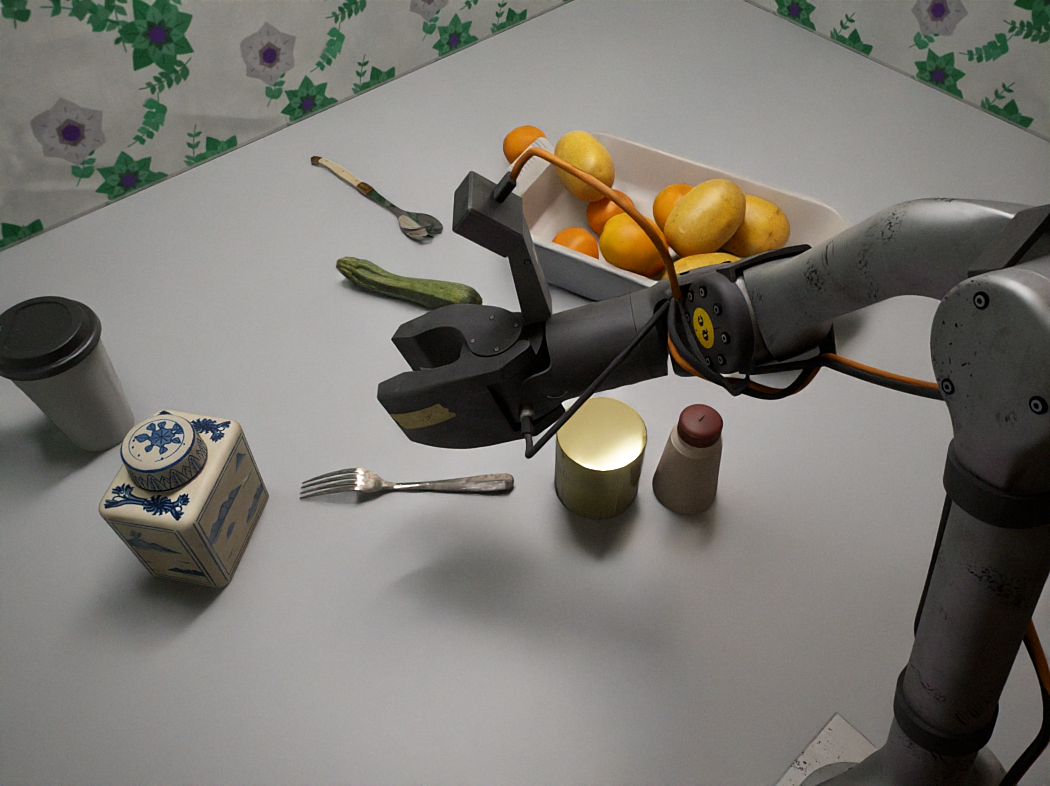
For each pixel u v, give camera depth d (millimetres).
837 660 705
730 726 670
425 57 1269
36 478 805
